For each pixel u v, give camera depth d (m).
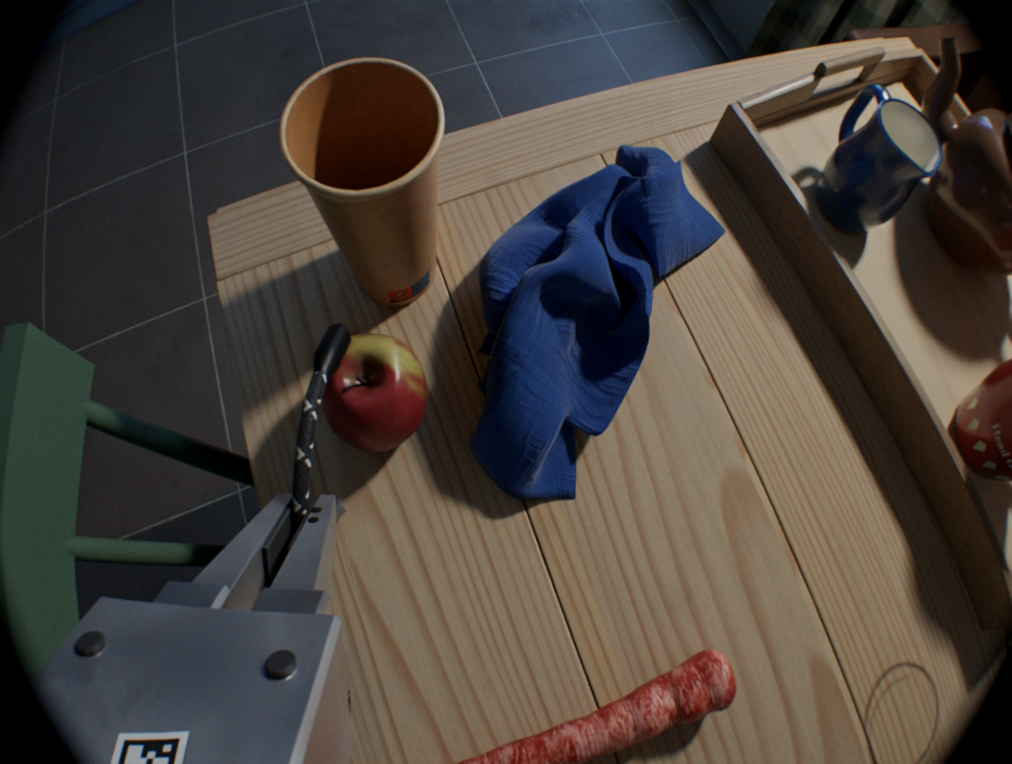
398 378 0.290
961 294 0.408
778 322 0.390
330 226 0.284
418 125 0.295
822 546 0.336
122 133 1.298
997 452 0.314
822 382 0.377
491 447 0.315
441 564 0.315
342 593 0.305
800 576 0.329
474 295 0.376
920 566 0.336
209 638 0.096
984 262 0.379
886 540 0.341
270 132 1.326
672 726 0.294
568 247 0.317
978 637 0.320
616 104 0.450
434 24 1.504
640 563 0.324
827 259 0.371
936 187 0.398
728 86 0.472
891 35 0.649
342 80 0.273
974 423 0.336
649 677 0.303
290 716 0.082
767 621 0.318
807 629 0.318
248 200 0.421
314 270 0.373
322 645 0.098
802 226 0.383
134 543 0.298
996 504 0.347
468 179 0.410
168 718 0.077
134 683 0.082
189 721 0.077
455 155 0.416
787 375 0.376
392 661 0.295
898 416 0.355
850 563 0.334
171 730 0.075
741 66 0.484
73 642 0.087
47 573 0.225
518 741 0.274
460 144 0.421
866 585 0.329
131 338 1.111
